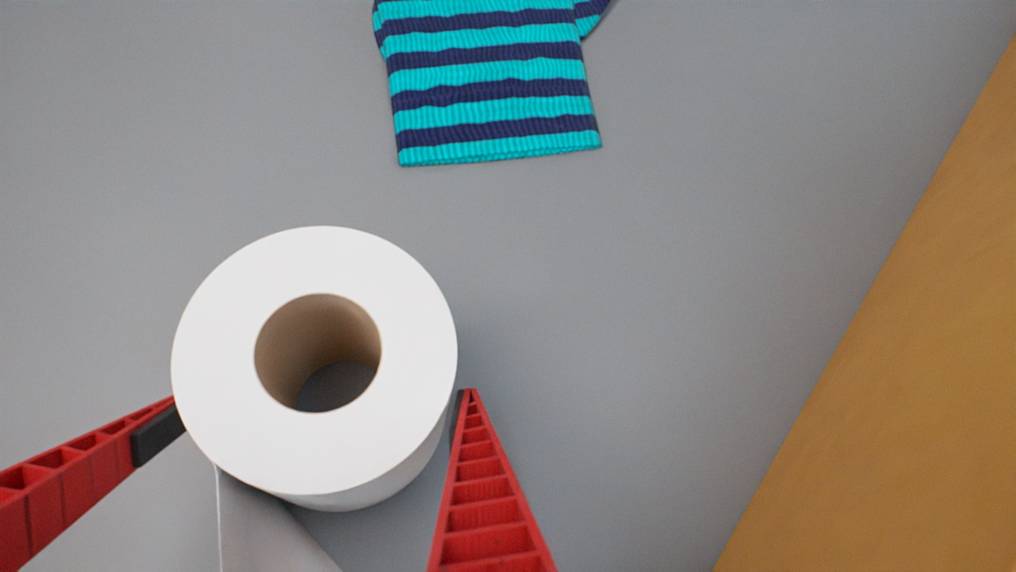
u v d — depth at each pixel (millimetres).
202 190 263
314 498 178
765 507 234
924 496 159
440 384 181
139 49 280
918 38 336
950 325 201
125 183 260
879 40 333
